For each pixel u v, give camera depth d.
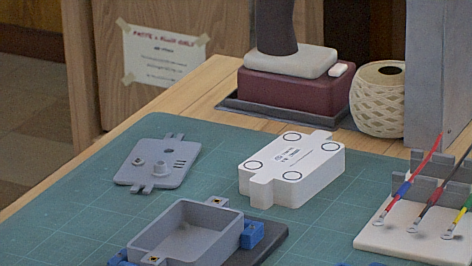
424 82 1.323
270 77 1.429
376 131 1.375
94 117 3.115
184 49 2.920
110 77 3.043
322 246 1.193
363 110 1.367
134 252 1.129
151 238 1.166
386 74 1.420
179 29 2.906
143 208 1.264
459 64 1.345
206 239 1.184
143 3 2.923
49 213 1.262
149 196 1.285
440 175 1.279
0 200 3.218
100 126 3.145
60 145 3.470
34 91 3.778
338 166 1.306
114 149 1.376
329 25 3.038
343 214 1.243
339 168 1.308
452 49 1.317
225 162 1.343
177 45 2.924
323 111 1.414
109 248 1.201
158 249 1.172
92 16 3.036
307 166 1.272
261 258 1.166
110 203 1.275
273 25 1.427
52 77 3.861
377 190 1.281
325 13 3.007
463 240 1.179
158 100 1.485
